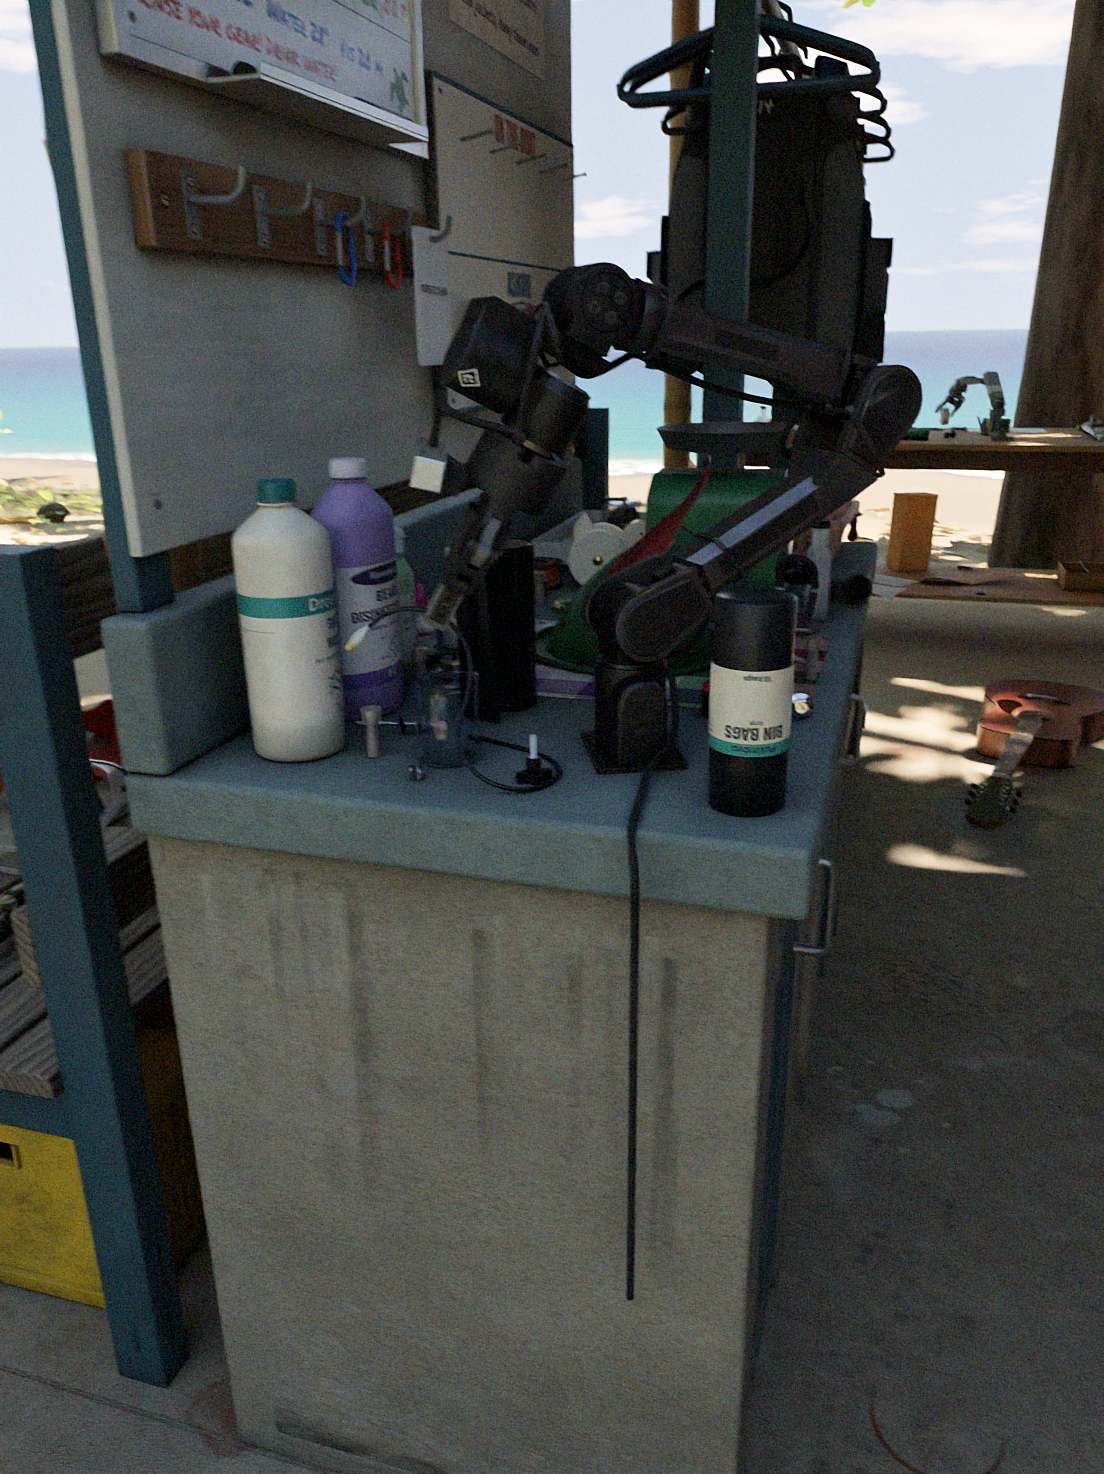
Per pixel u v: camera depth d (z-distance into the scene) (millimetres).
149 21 864
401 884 962
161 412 940
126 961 1442
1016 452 4098
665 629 955
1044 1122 1792
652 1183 987
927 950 2295
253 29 994
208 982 1069
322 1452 1254
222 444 1027
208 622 1013
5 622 1044
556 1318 1076
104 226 855
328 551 976
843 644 1357
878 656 4374
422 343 1310
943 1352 1393
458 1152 1044
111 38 826
